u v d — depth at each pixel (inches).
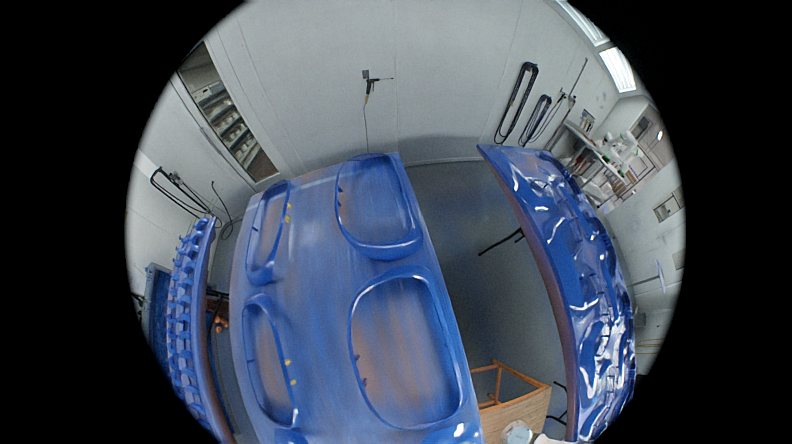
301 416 6.47
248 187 44.19
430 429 6.96
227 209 46.34
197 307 9.48
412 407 8.45
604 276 11.85
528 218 18.80
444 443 5.22
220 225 49.00
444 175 62.65
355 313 12.86
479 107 42.43
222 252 43.97
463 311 38.64
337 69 23.94
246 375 7.28
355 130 43.79
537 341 31.52
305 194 19.54
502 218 53.08
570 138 54.82
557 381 21.68
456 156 65.32
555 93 30.39
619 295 10.14
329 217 17.65
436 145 57.70
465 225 51.41
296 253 15.41
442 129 50.76
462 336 35.29
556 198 20.36
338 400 8.39
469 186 60.10
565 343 10.99
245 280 13.26
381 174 20.95
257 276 12.51
